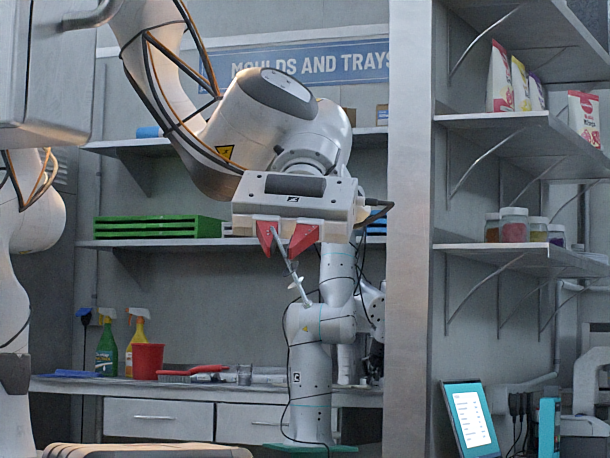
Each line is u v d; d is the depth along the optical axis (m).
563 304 4.014
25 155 1.810
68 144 1.168
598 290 4.543
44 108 1.104
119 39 1.743
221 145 1.668
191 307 5.225
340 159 1.625
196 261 5.236
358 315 4.933
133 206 5.381
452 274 3.225
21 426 1.751
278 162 1.606
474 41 3.197
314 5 8.810
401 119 3.112
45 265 5.195
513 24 3.374
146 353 4.759
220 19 9.096
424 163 3.078
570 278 4.090
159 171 5.346
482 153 3.489
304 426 3.905
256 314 5.106
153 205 5.342
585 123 3.684
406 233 3.079
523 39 3.531
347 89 5.041
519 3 3.156
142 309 5.089
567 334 4.417
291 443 3.906
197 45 1.641
